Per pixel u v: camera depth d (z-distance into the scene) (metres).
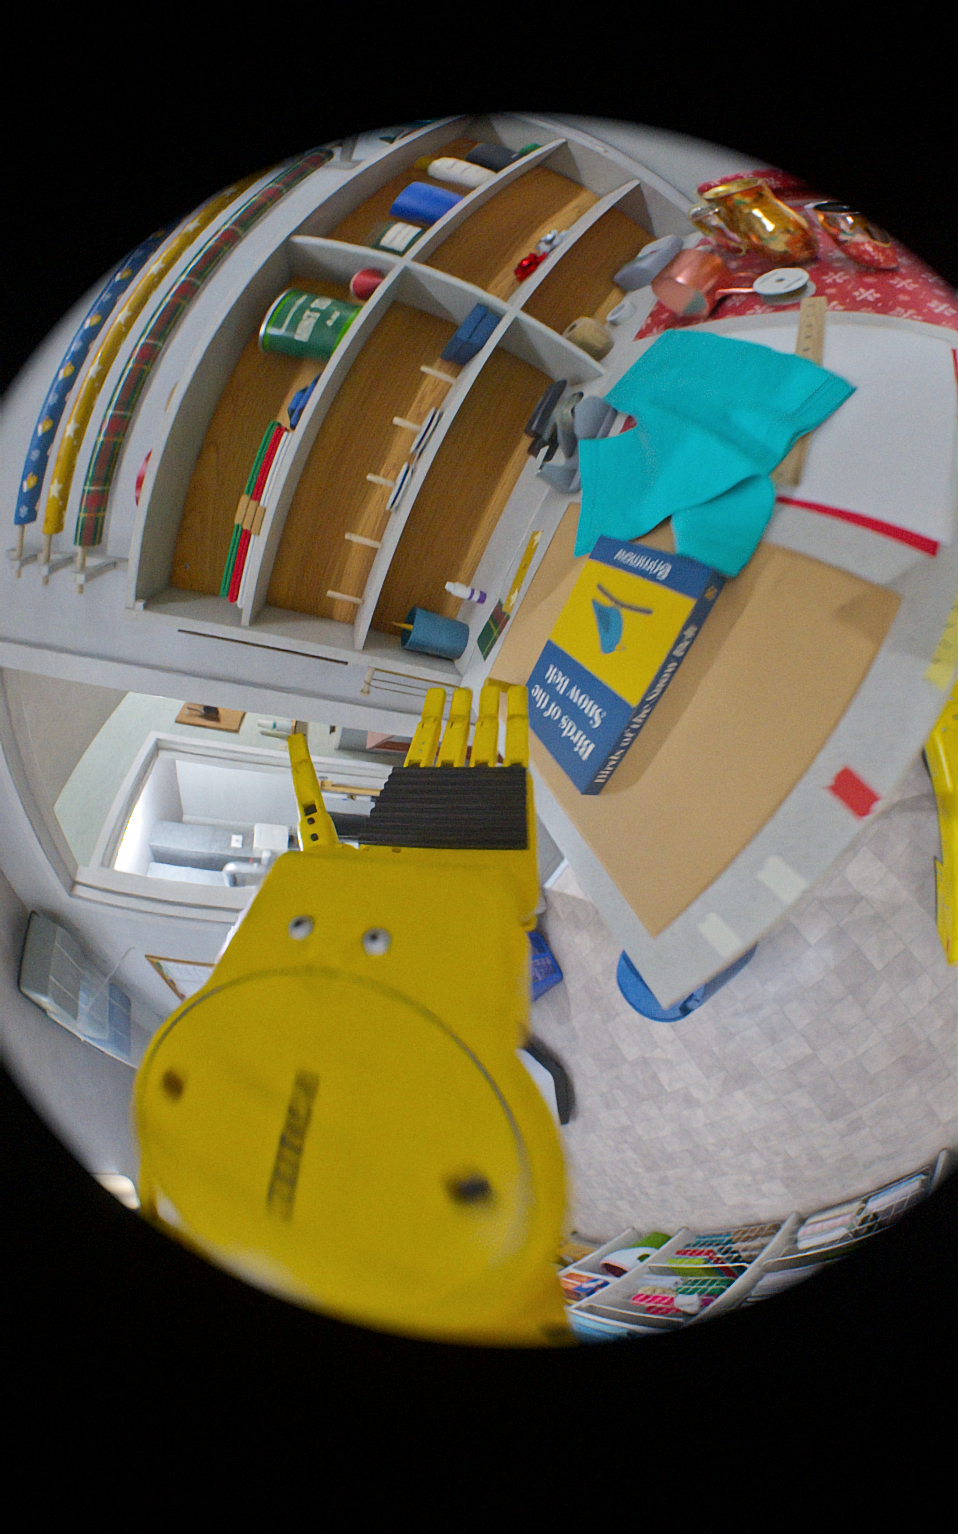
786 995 0.710
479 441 0.499
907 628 0.130
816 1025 0.596
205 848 2.215
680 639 0.254
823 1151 0.318
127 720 1.343
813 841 0.170
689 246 0.210
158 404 0.215
